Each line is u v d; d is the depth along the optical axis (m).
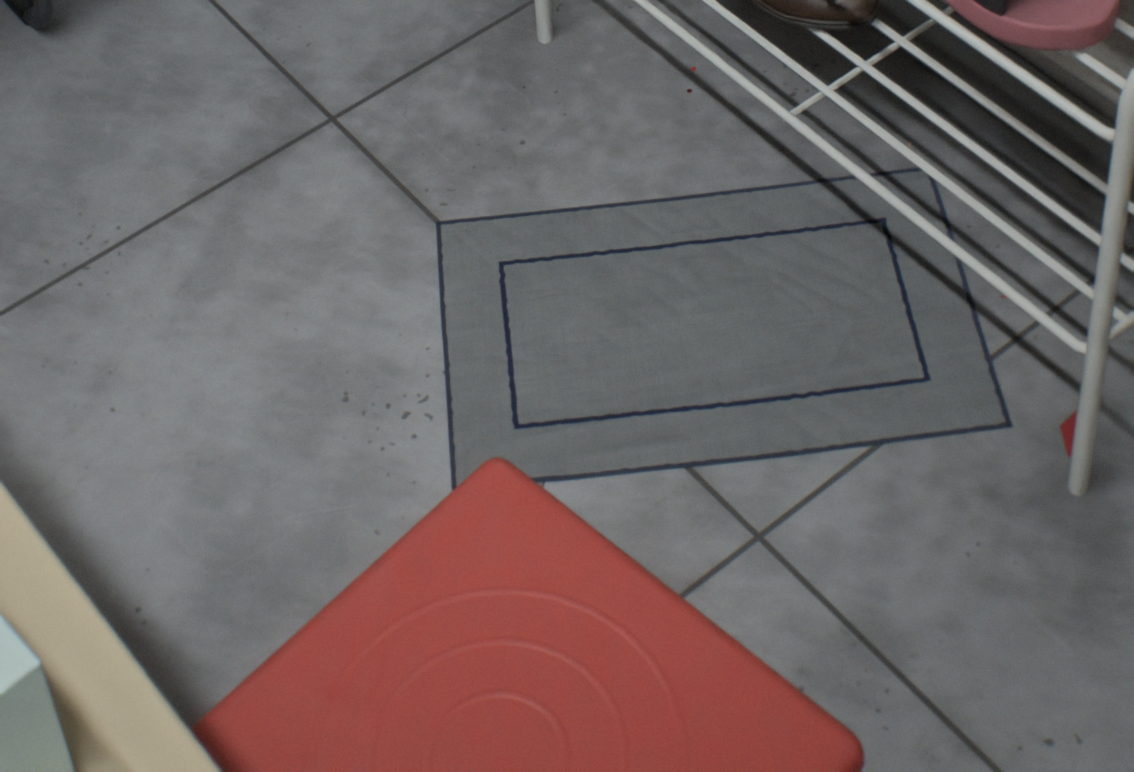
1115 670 1.612
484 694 1.140
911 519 1.721
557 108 2.091
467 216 1.995
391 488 1.777
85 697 0.799
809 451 1.775
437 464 1.791
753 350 1.856
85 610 0.827
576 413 1.819
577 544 1.205
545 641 1.161
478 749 1.117
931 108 2.057
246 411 1.845
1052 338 1.845
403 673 1.153
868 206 1.969
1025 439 1.770
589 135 2.061
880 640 1.644
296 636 1.176
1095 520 1.709
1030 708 1.594
